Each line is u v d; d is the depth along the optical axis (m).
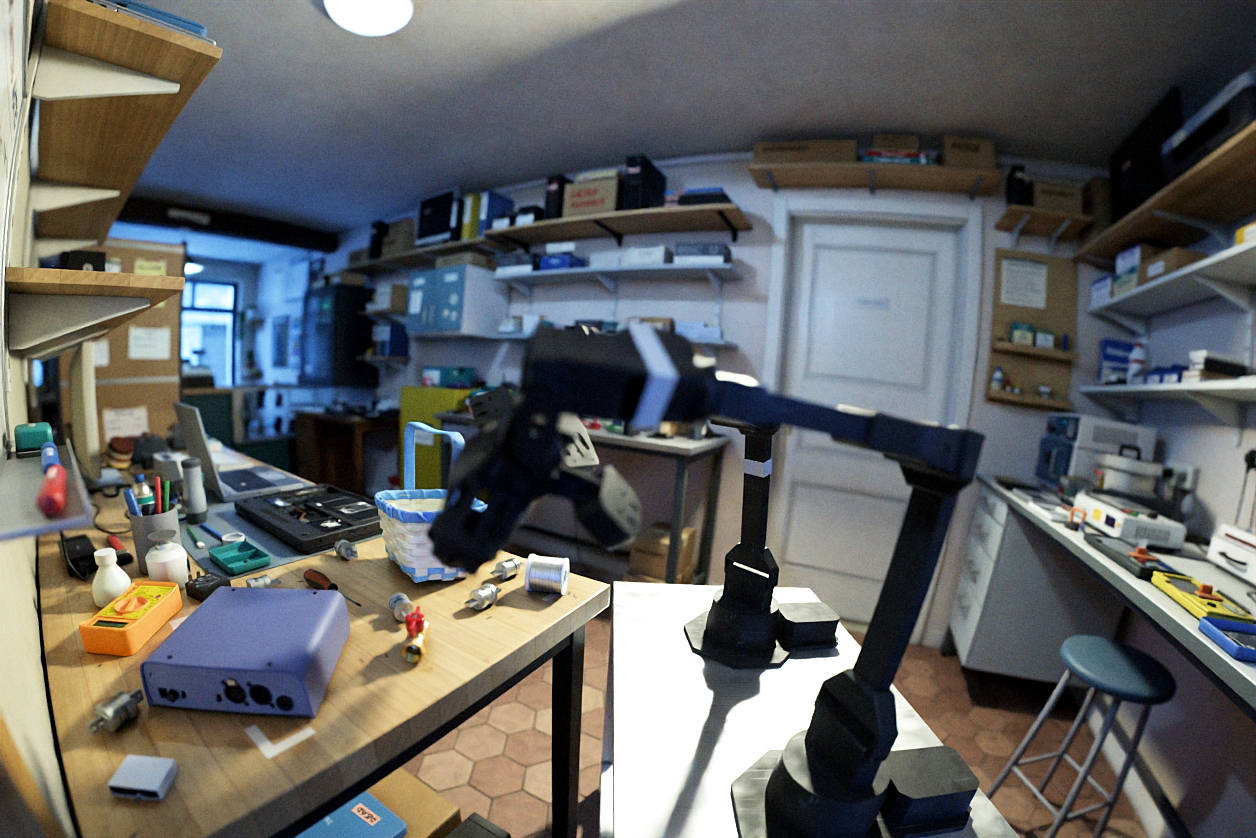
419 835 0.723
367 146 2.113
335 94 1.565
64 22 0.249
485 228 2.594
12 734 0.141
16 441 0.286
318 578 0.611
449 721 0.499
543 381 0.272
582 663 0.771
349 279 3.244
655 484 2.614
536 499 0.345
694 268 2.118
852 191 1.933
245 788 0.274
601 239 2.564
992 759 1.243
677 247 2.147
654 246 2.199
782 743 0.580
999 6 0.812
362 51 1.302
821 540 2.345
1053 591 1.367
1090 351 1.543
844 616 2.322
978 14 0.872
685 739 0.588
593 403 0.290
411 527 0.642
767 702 0.673
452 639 0.556
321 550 0.753
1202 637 0.394
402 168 2.453
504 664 0.538
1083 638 0.928
